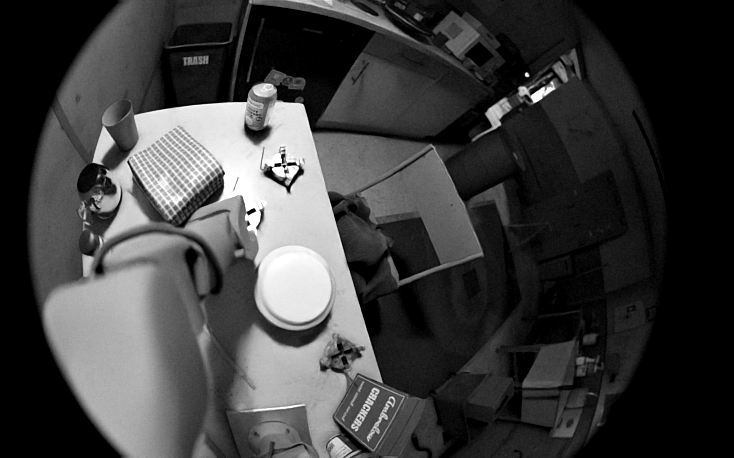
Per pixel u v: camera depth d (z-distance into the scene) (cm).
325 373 39.3
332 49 83.3
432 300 153.6
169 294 6.7
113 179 25.0
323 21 66.3
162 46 61.8
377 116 149.0
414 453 105.0
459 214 69.0
